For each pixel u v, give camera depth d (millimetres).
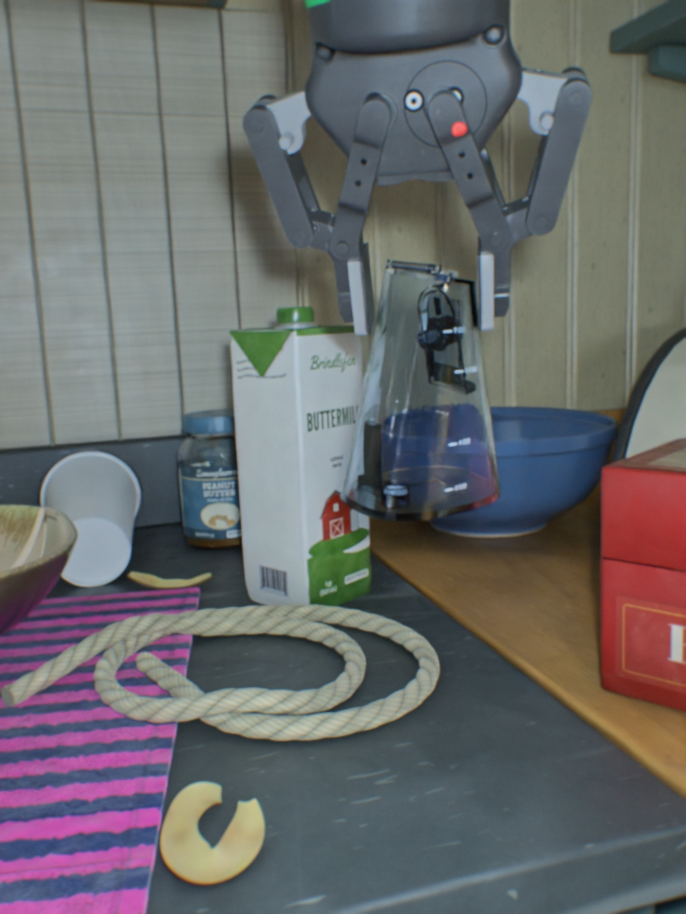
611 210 1014
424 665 485
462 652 529
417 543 777
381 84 328
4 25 792
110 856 338
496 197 345
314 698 447
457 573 685
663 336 1060
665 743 413
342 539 616
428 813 363
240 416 616
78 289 842
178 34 836
